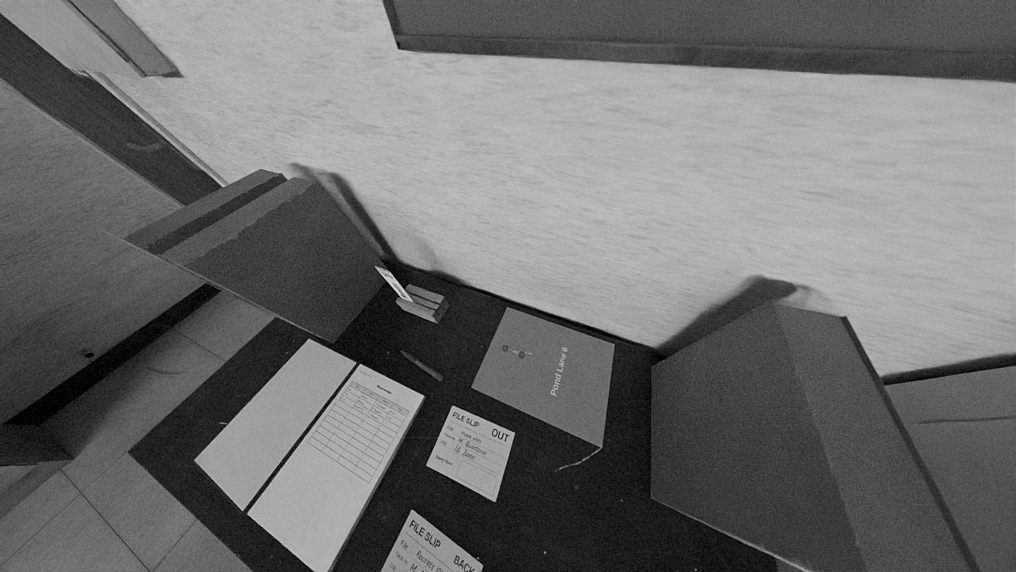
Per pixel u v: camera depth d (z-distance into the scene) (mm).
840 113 182
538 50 210
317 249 485
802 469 194
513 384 506
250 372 540
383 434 446
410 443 449
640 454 429
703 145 229
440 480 415
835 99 178
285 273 442
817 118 188
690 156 240
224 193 437
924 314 271
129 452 453
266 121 460
